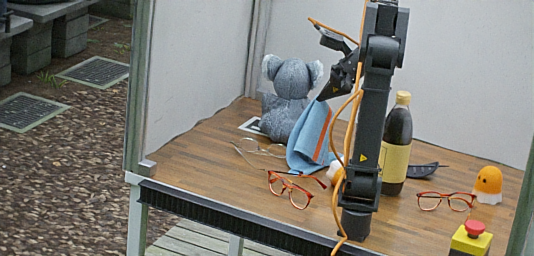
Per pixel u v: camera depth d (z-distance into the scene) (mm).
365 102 1972
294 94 2409
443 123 2505
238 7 2516
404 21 1951
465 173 2391
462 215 2184
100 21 6013
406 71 2509
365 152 1993
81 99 4873
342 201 2017
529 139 2416
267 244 2065
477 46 2404
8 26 4520
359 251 1996
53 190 3983
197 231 3739
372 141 1987
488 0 2357
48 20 4958
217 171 2251
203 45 2408
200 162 2284
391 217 2140
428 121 2526
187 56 2343
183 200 2123
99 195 3991
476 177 2377
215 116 2539
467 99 2456
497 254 2037
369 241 2032
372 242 2030
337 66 2249
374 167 1998
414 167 2370
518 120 2417
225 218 2093
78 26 5413
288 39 2623
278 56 2647
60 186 4019
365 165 1999
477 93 2442
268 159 2340
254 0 2604
